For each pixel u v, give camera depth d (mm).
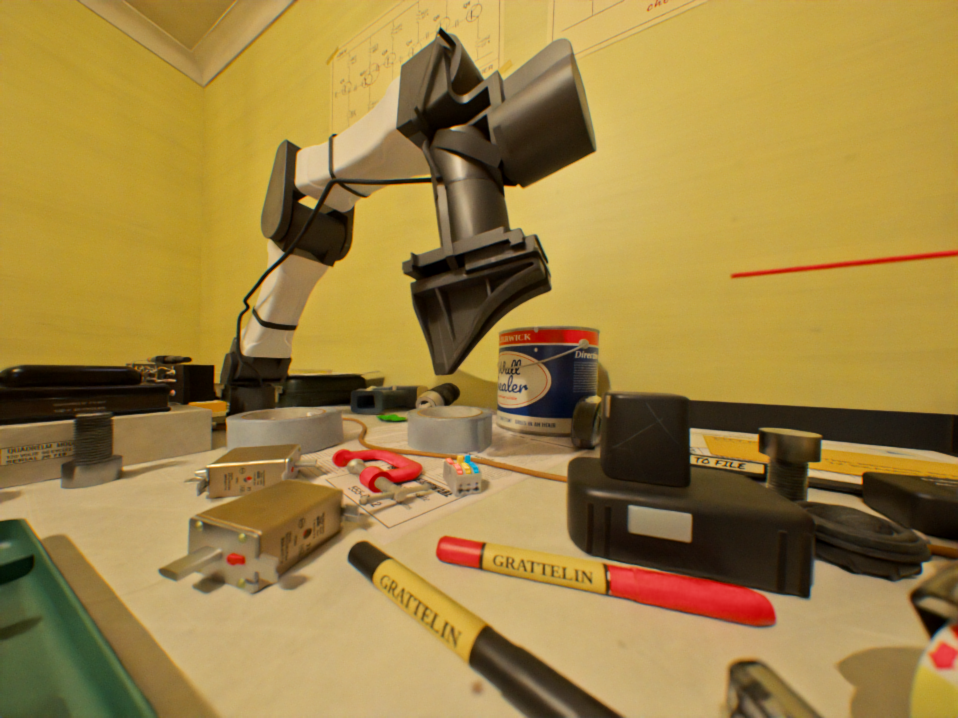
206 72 1304
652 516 136
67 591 101
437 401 472
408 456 312
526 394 433
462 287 218
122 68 1126
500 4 660
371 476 216
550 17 608
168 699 82
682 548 134
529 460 306
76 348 1048
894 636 106
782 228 444
